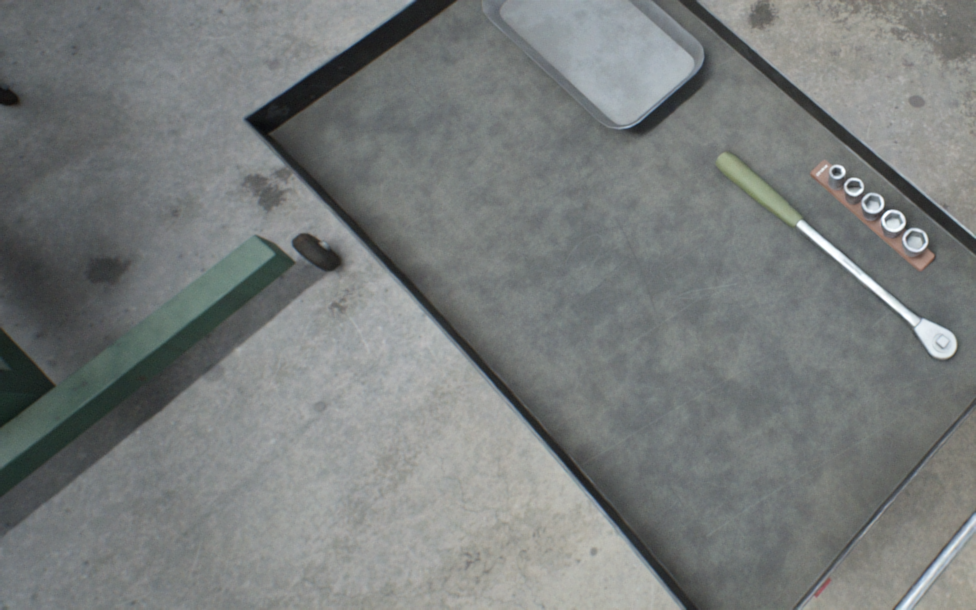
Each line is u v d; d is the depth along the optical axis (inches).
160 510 59.99
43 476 61.12
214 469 60.79
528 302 32.30
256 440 61.37
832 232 32.97
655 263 32.71
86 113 71.14
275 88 71.65
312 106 35.64
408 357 63.09
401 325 63.99
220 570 58.48
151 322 58.18
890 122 69.03
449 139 34.94
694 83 35.61
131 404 62.62
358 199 34.07
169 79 72.14
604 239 33.14
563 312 32.11
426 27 36.93
